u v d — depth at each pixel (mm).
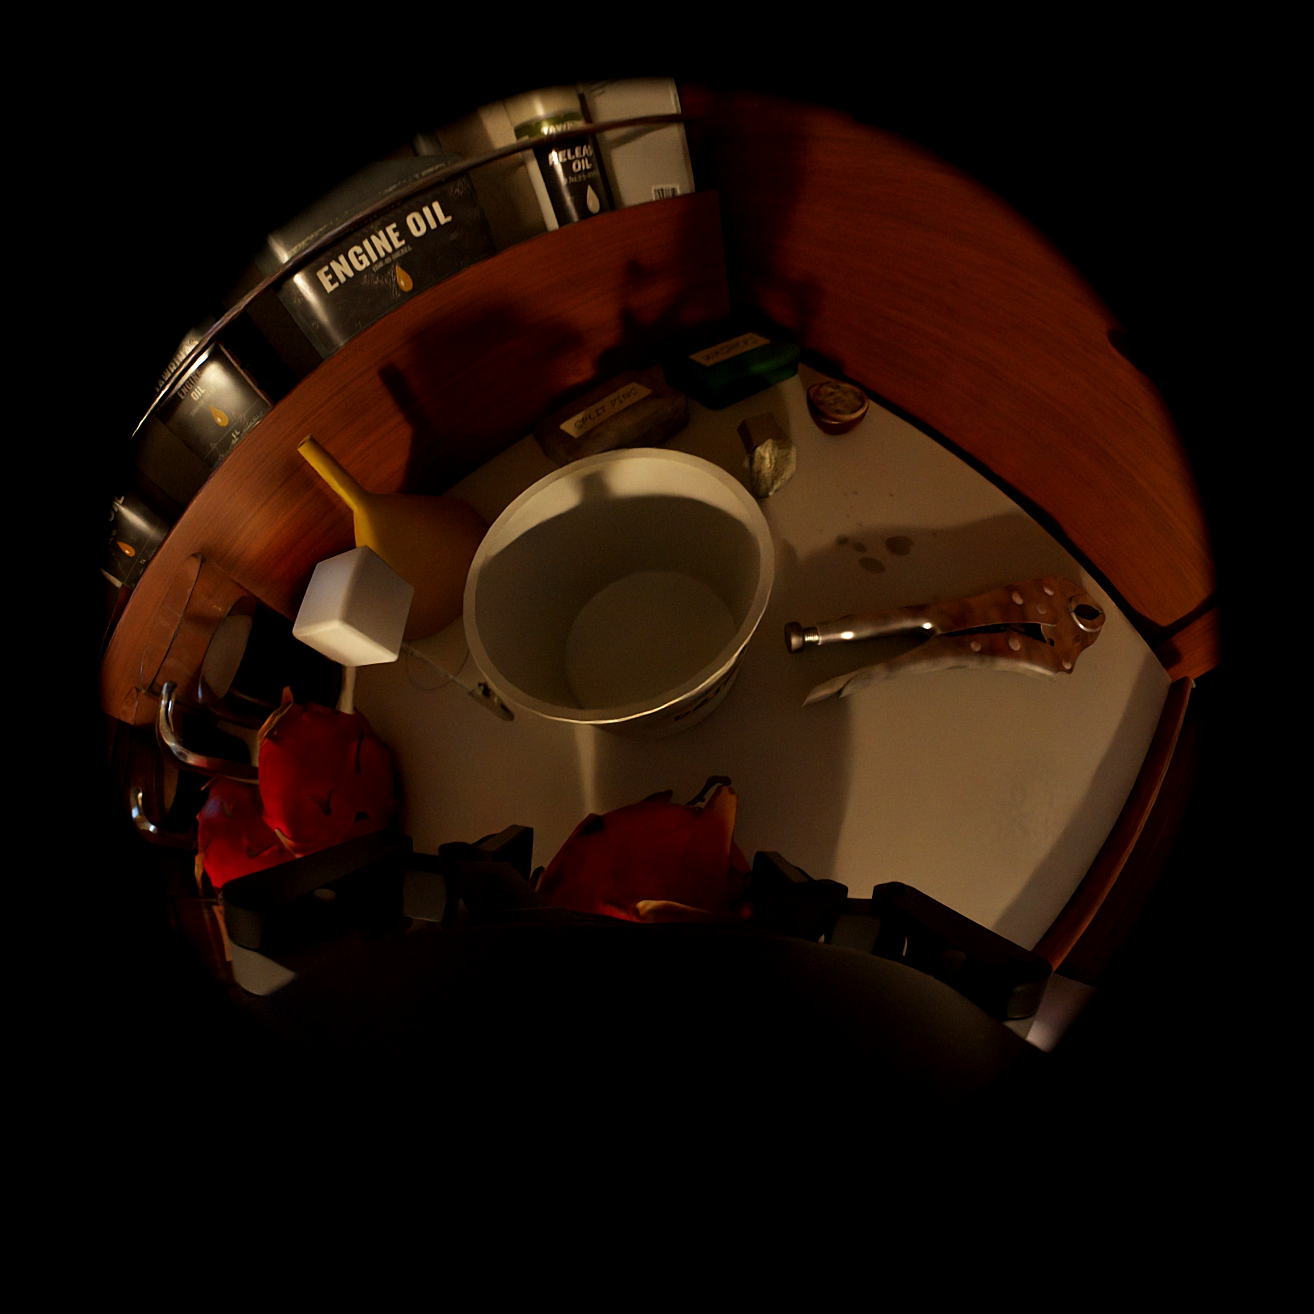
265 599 275
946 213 135
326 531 283
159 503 193
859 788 187
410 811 222
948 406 262
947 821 169
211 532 200
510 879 67
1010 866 149
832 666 215
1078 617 176
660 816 137
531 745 227
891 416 290
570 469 186
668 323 337
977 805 167
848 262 233
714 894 116
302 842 144
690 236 265
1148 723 148
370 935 60
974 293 169
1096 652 178
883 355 282
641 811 144
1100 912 570
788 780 196
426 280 213
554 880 126
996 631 198
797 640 209
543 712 136
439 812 219
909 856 166
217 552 213
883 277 220
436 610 258
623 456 184
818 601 232
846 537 247
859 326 278
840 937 80
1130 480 147
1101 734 159
